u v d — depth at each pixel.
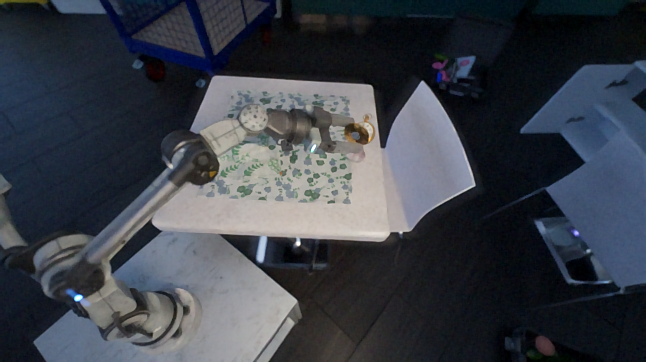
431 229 1.434
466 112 1.980
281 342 1.011
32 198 1.427
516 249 1.393
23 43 2.200
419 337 1.147
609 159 0.843
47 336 0.600
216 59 1.655
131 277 0.678
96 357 0.583
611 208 0.863
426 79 2.185
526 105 2.059
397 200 1.026
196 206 0.610
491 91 2.137
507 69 2.323
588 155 1.750
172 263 0.702
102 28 2.382
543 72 2.323
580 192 0.959
